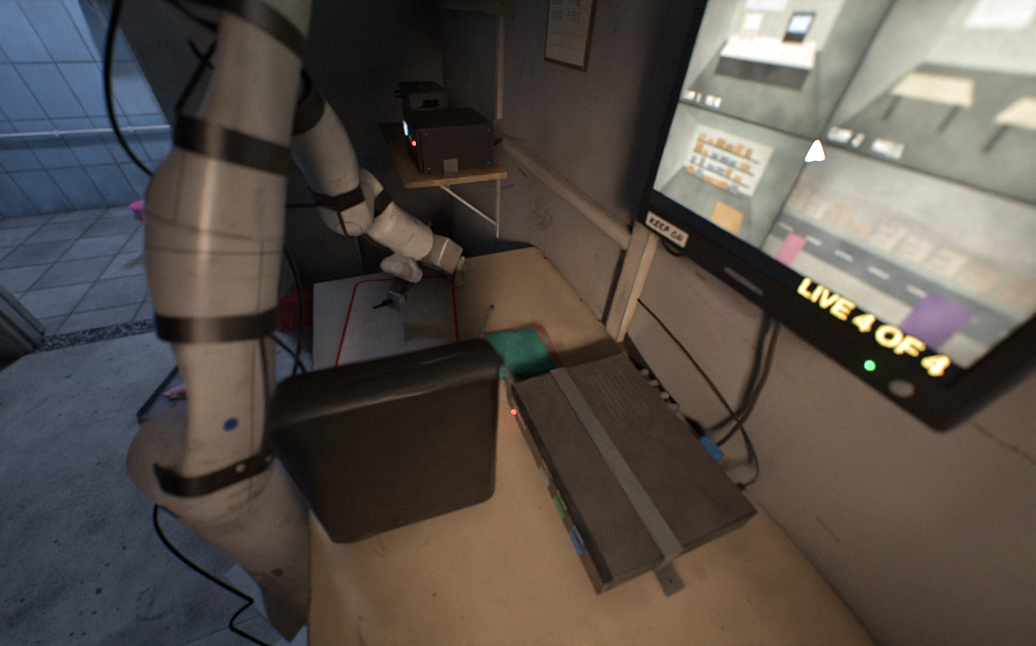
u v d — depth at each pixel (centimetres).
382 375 31.4
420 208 185.2
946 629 33.3
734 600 40.4
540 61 78.9
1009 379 22.0
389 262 70.1
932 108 22.6
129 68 237.6
